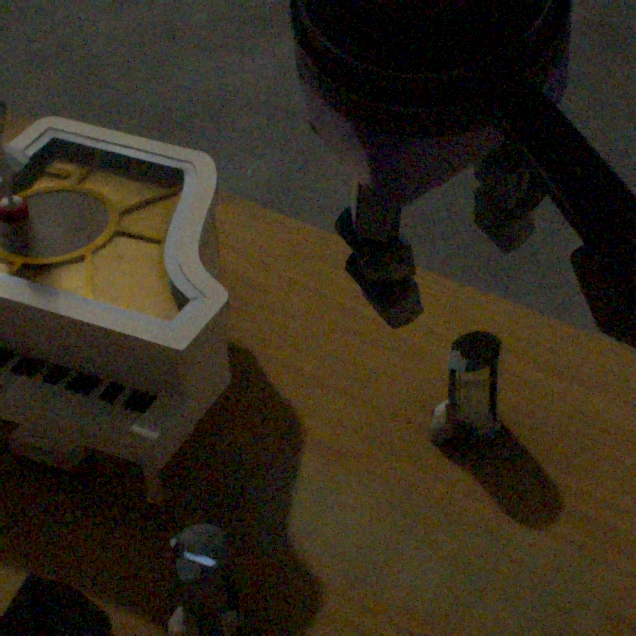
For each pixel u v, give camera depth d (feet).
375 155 1.295
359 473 1.999
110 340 1.864
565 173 1.210
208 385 1.915
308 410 2.098
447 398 2.101
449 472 1.991
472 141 1.347
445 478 1.983
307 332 2.228
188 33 8.815
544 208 7.296
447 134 1.252
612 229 1.197
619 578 1.840
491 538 1.899
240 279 2.335
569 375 2.124
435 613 1.813
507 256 7.022
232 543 1.916
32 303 1.898
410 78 1.201
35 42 8.824
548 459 2.000
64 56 8.682
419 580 1.851
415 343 2.195
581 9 8.766
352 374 2.151
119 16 9.014
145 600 1.853
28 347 1.955
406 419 2.073
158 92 8.326
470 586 1.842
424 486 1.974
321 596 1.842
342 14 1.218
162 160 2.138
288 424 2.079
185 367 1.847
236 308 2.280
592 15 8.704
